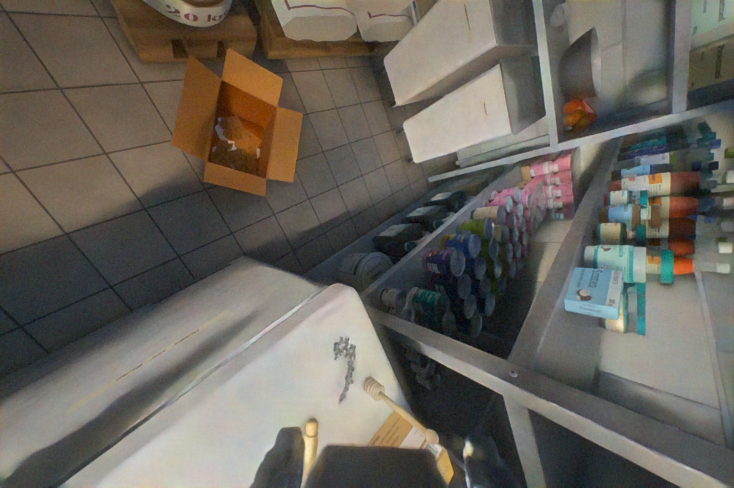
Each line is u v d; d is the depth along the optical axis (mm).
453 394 747
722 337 617
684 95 820
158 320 520
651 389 579
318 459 54
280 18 828
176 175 838
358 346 296
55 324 671
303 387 250
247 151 976
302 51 1110
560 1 1132
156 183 804
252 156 989
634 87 1186
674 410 529
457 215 941
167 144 821
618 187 721
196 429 192
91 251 713
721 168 1117
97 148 718
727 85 981
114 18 739
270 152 851
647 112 1194
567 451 433
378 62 1443
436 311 656
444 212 1261
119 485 165
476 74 1413
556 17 1007
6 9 616
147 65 787
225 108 915
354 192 1336
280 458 121
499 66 958
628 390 591
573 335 457
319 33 956
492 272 886
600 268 467
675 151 754
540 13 970
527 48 1249
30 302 644
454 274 703
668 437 203
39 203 653
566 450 428
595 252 477
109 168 734
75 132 691
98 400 284
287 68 1089
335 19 917
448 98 1173
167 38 724
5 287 619
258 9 909
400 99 1377
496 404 675
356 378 295
